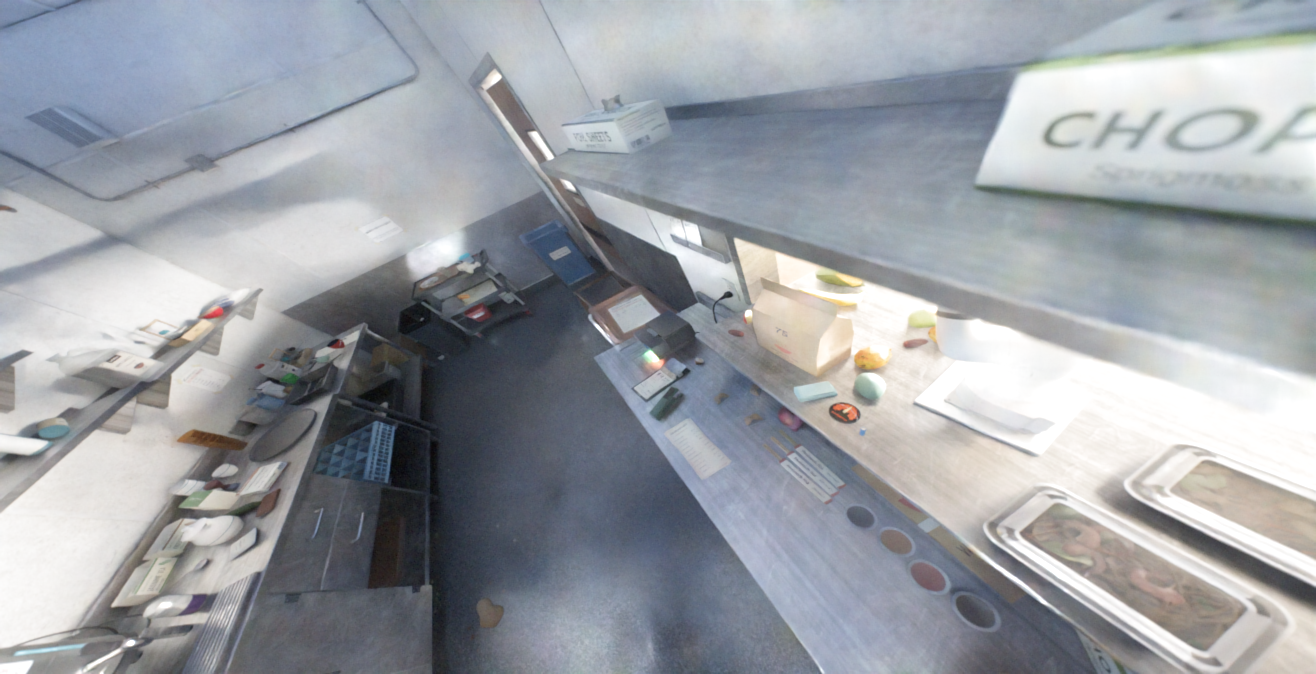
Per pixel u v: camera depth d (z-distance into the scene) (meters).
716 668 1.196
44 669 0.851
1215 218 0.155
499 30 1.176
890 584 0.682
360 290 3.071
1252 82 0.127
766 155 0.397
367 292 3.107
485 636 1.497
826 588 0.707
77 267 1.936
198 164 2.159
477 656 1.451
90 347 1.717
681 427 1.101
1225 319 0.124
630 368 1.384
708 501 0.908
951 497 0.605
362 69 2.216
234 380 2.179
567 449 2.107
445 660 1.477
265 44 1.994
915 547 0.688
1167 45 0.137
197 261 2.487
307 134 2.302
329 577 1.322
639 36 0.646
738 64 0.519
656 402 1.212
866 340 0.904
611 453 1.984
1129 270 0.149
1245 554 0.461
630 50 0.697
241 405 1.995
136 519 1.418
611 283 3.483
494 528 1.868
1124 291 0.143
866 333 0.920
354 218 2.711
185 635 1.078
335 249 2.793
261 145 2.247
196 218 2.341
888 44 0.357
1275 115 0.128
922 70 0.350
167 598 1.088
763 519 0.837
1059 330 0.152
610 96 0.900
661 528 1.595
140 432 1.632
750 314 1.056
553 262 3.378
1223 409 0.576
